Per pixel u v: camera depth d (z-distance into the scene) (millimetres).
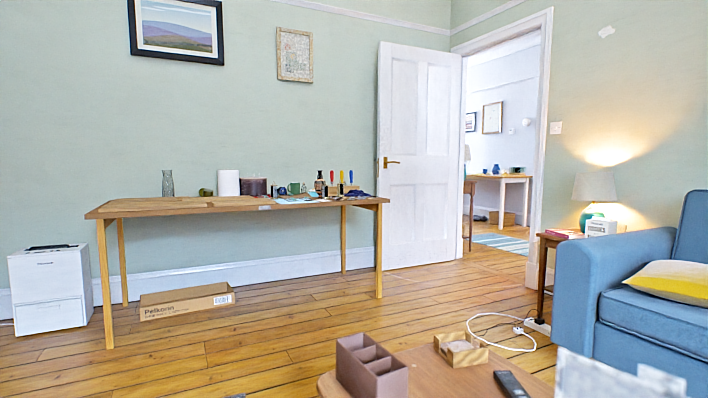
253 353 1890
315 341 2018
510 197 5969
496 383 946
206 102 2687
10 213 2260
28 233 2309
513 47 5737
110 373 1710
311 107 3045
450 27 3583
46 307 2075
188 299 2623
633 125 2192
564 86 2567
